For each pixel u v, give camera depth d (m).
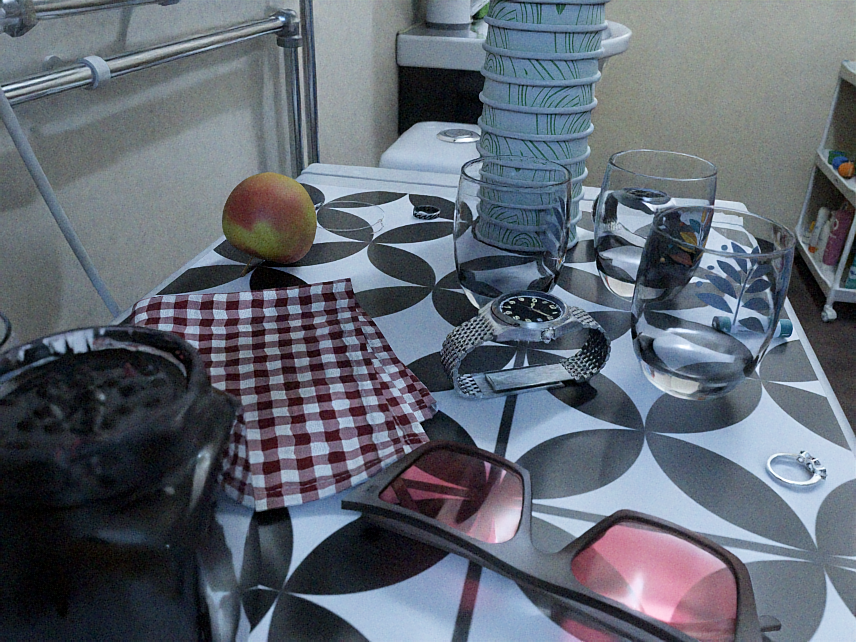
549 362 0.376
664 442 0.319
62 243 0.484
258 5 0.715
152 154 0.572
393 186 0.635
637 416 0.335
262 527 0.268
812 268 2.404
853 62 2.373
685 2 2.425
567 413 0.336
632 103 2.615
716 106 2.555
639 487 0.292
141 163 0.559
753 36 2.427
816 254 2.461
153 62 0.499
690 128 2.610
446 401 0.342
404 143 0.973
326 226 0.540
